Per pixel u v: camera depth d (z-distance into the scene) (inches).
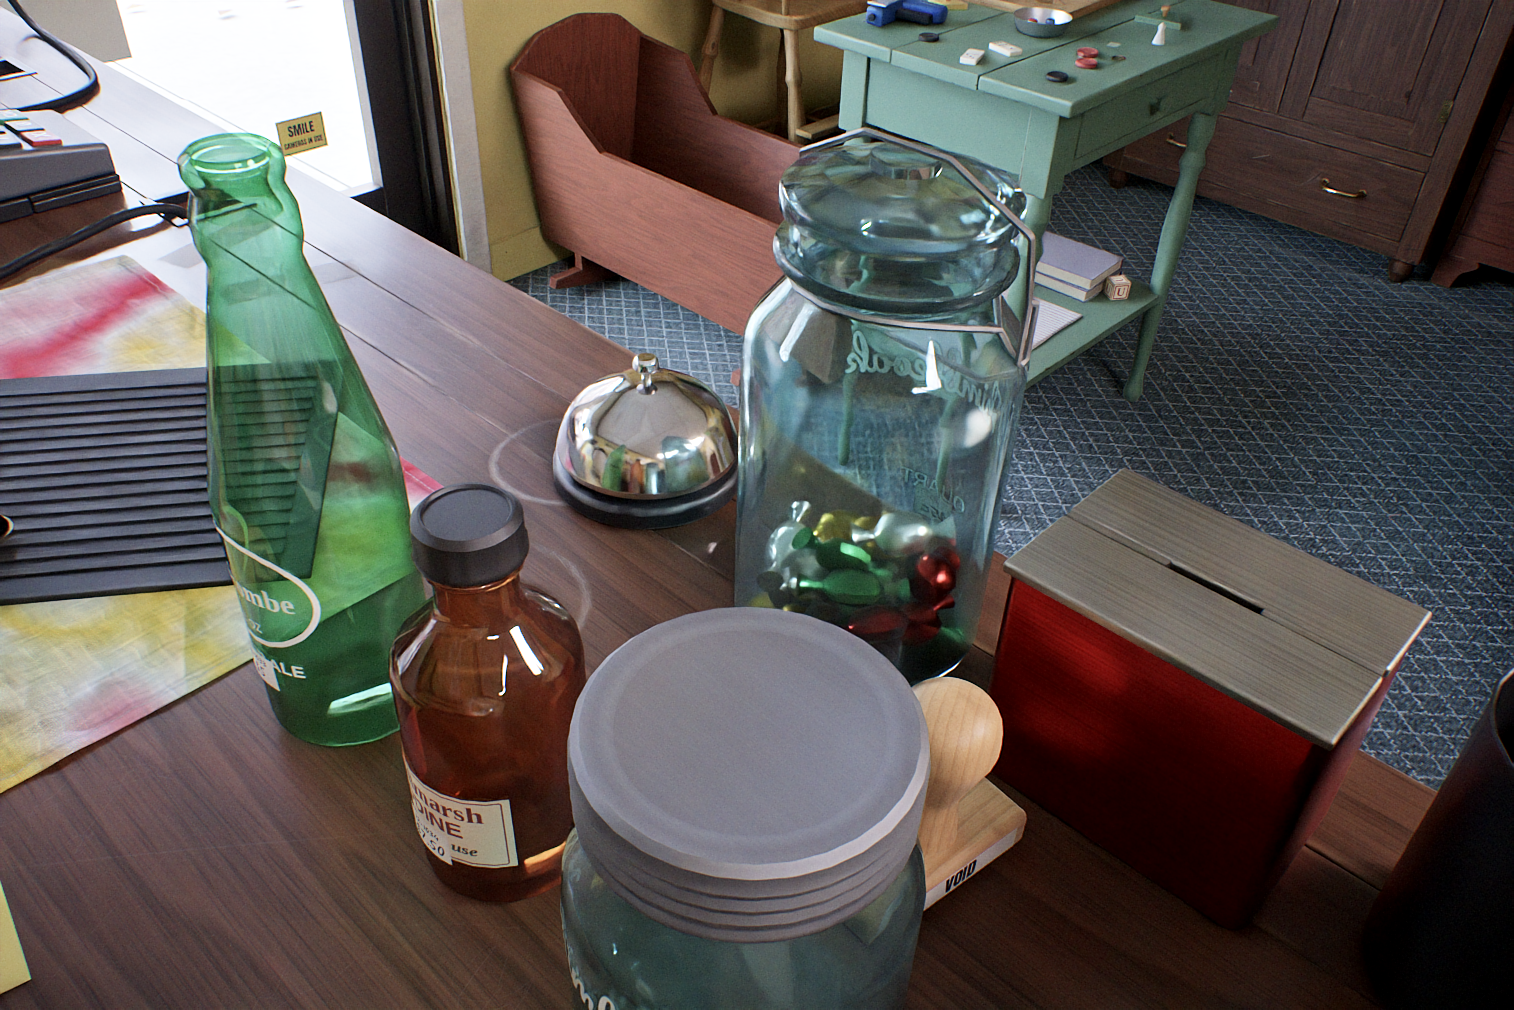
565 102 94.62
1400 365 101.08
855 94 74.43
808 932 9.39
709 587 19.16
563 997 13.55
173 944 13.91
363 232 29.04
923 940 14.26
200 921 14.16
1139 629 13.46
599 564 19.52
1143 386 97.04
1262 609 13.86
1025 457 88.49
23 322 25.03
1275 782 12.97
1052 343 82.87
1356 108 108.85
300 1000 13.42
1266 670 13.00
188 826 15.22
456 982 13.65
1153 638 13.35
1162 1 79.76
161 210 29.16
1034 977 13.93
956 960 14.07
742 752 9.79
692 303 97.09
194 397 22.71
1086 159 70.47
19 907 14.23
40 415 22.02
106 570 18.74
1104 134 70.62
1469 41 100.59
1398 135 107.39
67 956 13.75
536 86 95.88
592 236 102.12
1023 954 14.16
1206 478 87.10
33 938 13.91
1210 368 99.67
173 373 23.36
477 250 103.93
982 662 18.01
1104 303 87.83
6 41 39.60
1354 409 95.27
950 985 13.81
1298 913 14.72
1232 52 78.25
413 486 20.97
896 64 69.71
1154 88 72.74
